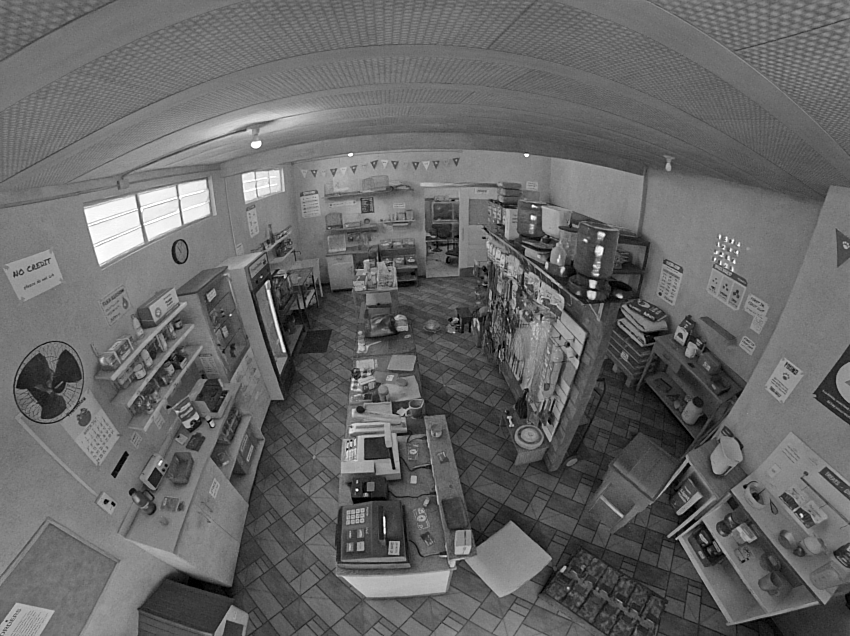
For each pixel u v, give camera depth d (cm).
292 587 158.2
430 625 140.0
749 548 101.0
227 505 180.4
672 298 326.4
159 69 36.5
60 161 53.9
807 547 63.1
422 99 132.8
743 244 195.9
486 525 218.0
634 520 192.4
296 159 286.2
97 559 72.3
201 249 253.6
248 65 53.8
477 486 255.6
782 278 152.9
